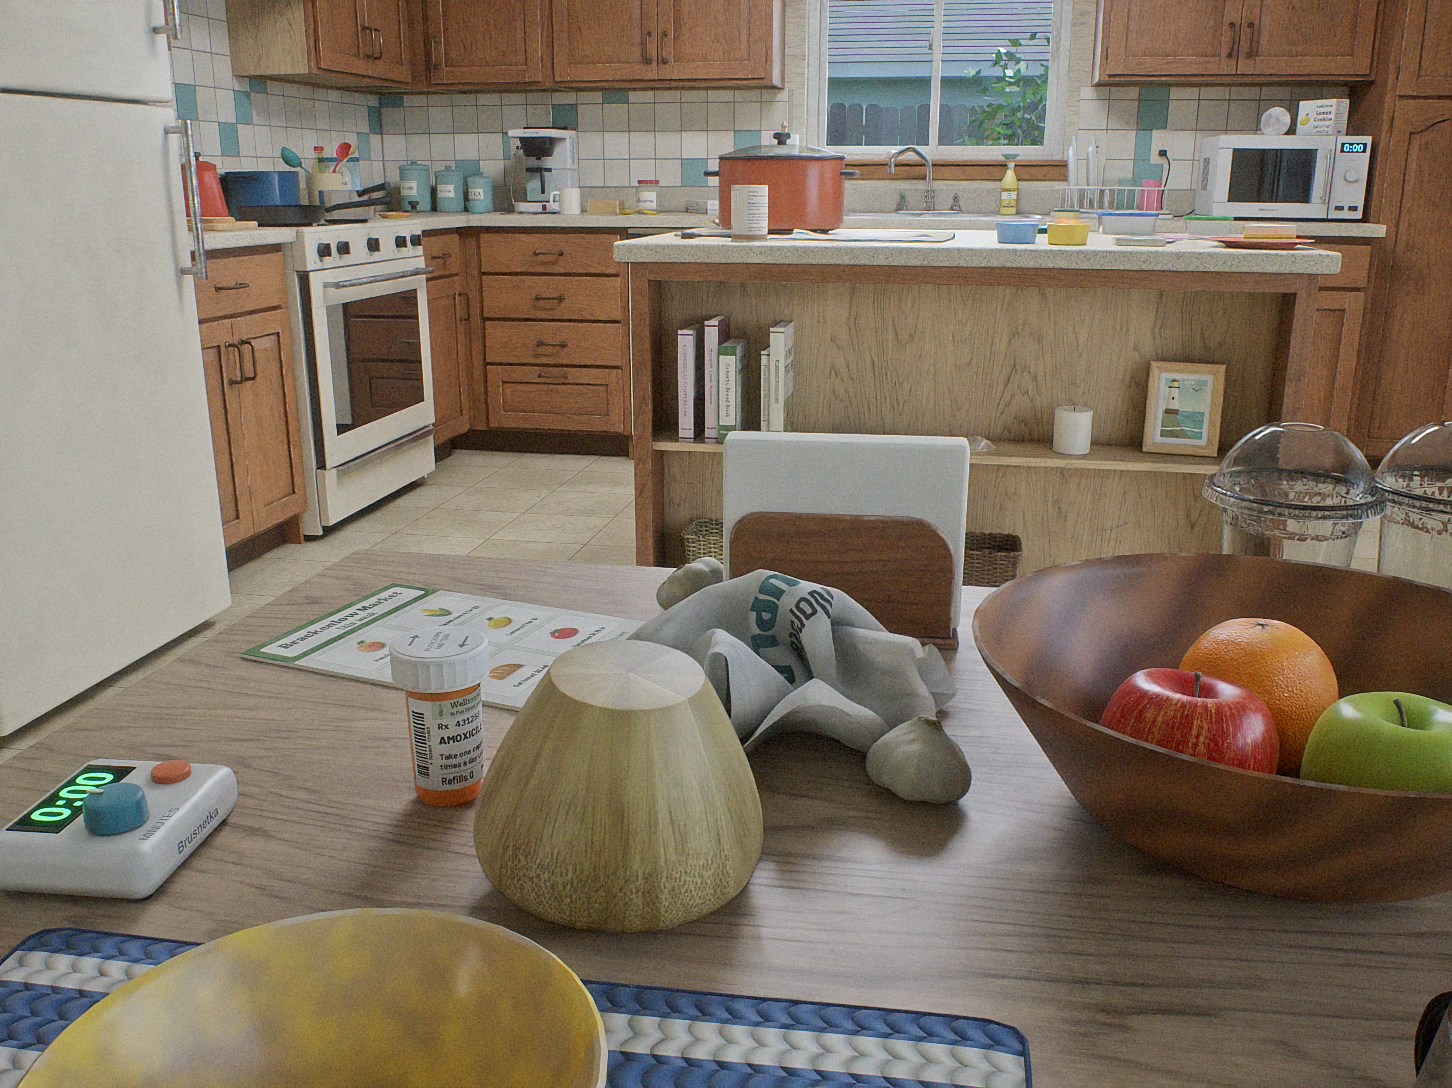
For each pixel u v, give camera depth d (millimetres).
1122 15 4159
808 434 769
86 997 430
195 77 3851
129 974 443
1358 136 4014
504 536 3689
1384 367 4184
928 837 544
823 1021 421
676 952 462
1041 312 2571
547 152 4677
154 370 2616
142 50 2509
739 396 2623
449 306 4453
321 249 3417
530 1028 347
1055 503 2678
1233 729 495
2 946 462
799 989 441
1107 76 4241
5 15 2141
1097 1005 432
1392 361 4172
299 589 874
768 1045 409
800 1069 397
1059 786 590
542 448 4818
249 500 3254
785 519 750
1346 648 628
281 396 3393
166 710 672
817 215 2792
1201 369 2488
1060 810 567
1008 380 2623
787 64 4721
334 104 4706
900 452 745
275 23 3969
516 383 4670
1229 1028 419
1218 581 661
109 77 2417
